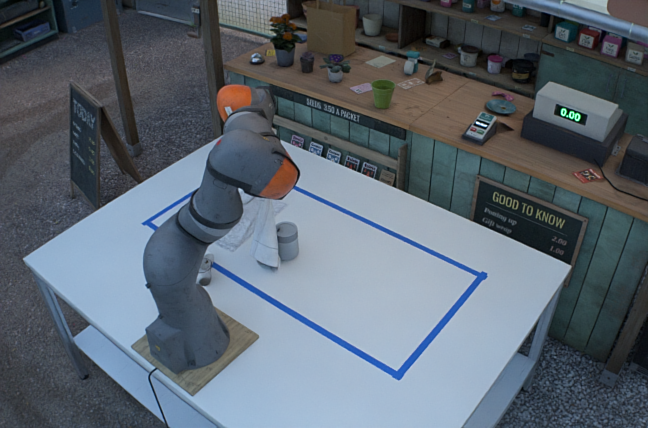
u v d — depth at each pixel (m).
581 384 2.822
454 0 4.207
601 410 2.701
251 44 5.810
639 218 2.335
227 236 2.353
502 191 2.684
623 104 3.694
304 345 1.975
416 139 2.818
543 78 3.929
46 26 5.998
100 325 1.991
